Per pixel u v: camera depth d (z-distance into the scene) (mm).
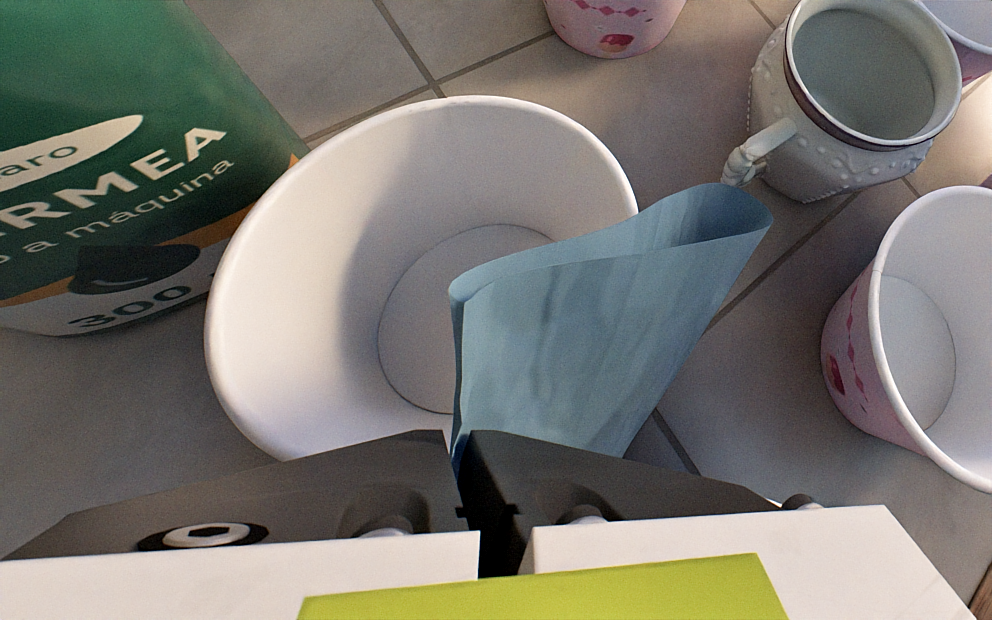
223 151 147
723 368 233
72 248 137
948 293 263
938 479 239
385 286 199
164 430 173
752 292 252
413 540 51
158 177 136
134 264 154
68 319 160
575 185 194
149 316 177
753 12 332
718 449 218
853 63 293
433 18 266
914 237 238
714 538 62
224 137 146
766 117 228
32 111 106
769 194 278
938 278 262
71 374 172
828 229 279
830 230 279
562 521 64
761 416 228
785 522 67
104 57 110
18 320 151
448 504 65
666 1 250
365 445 88
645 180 261
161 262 159
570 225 213
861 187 233
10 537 154
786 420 231
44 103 107
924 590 63
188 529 51
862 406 206
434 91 249
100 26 108
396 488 70
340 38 247
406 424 166
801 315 254
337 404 153
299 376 146
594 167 180
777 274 259
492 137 183
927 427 241
